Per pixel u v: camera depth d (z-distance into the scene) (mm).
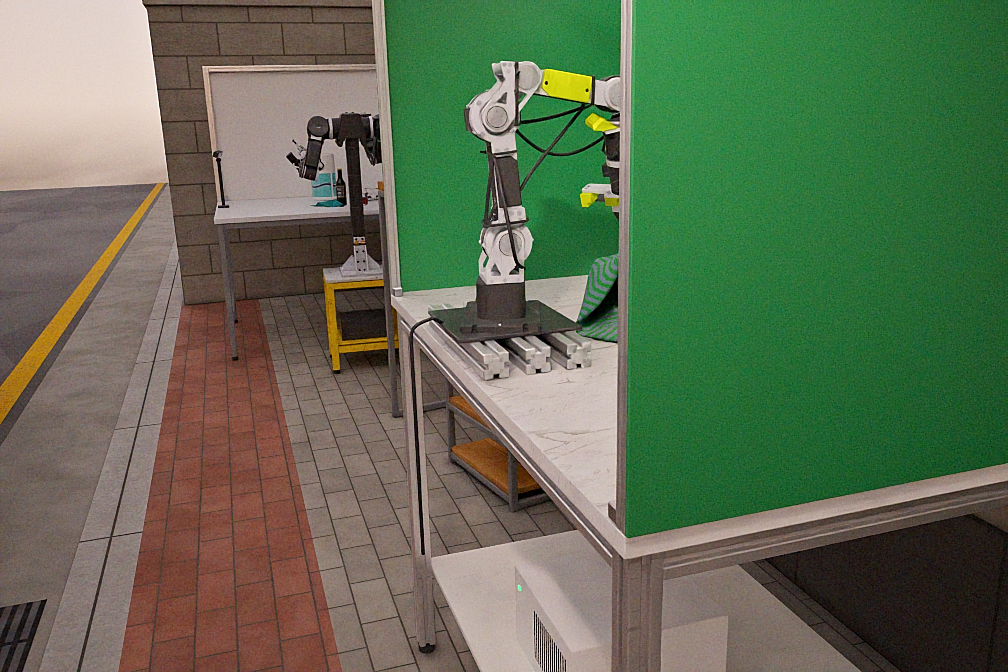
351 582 2358
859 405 845
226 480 3024
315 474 3055
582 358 1297
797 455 835
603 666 1429
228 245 5105
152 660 2045
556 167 1902
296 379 4123
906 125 781
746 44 710
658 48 686
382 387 3975
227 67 4874
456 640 2092
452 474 3027
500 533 2605
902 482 890
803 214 769
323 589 2327
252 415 3656
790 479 840
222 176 5038
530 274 1944
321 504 2824
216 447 3320
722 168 731
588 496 881
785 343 798
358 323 4214
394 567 2429
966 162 814
